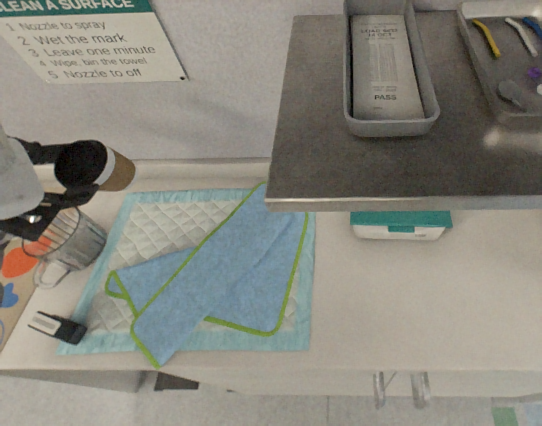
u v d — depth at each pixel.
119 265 0.575
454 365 0.468
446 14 0.410
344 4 0.382
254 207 0.632
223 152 0.646
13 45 0.460
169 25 0.440
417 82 0.326
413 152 0.282
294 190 0.263
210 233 0.595
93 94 0.534
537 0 0.382
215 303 0.523
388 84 0.321
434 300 0.522
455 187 0.259
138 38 0.450
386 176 0.268
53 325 0.468
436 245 0.576
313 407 1.095
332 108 0.318
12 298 0.549
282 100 0.327
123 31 0.442
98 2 0.412
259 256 0.566
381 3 0.395
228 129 0.595
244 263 0.559
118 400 1.128
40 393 1.149
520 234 0.582
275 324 0.507
